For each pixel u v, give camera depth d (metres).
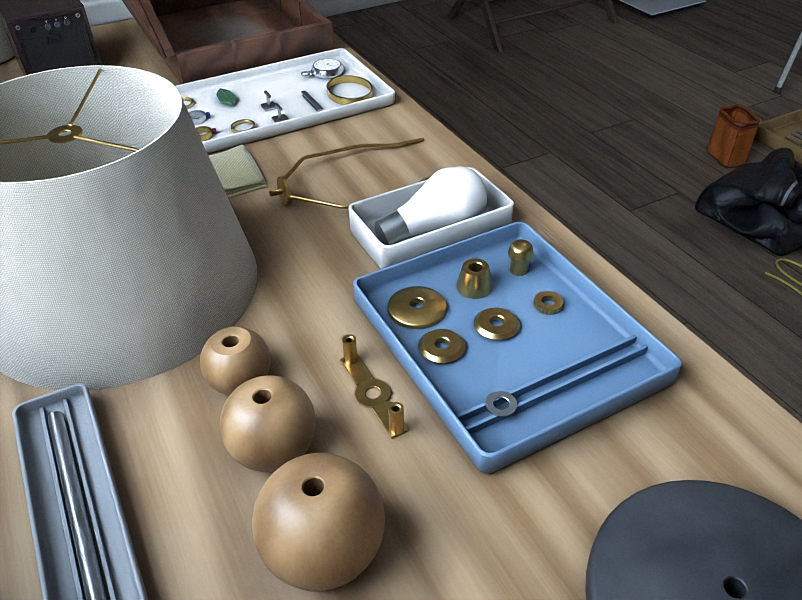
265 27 1.021
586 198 2.000
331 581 0.383
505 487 0.463
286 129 0.802
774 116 2.329
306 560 0.374
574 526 0.442
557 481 0.466
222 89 0.869
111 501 0.454
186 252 0.522
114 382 0.530
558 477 0.468
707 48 2.728
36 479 0.467
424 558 0.428
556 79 2.552
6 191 0.448
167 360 0.539
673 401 0.514
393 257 0.612
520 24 2.929
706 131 2.264
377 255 0.619
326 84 0.889
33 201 0.452
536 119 2.338
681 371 0.535
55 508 0.452
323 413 0.510
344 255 0.643
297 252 0.647
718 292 1.702
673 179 2.064
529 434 0.489
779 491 0.458
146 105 0.594
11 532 0.445
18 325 0.504
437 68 2.634
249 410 0.444
